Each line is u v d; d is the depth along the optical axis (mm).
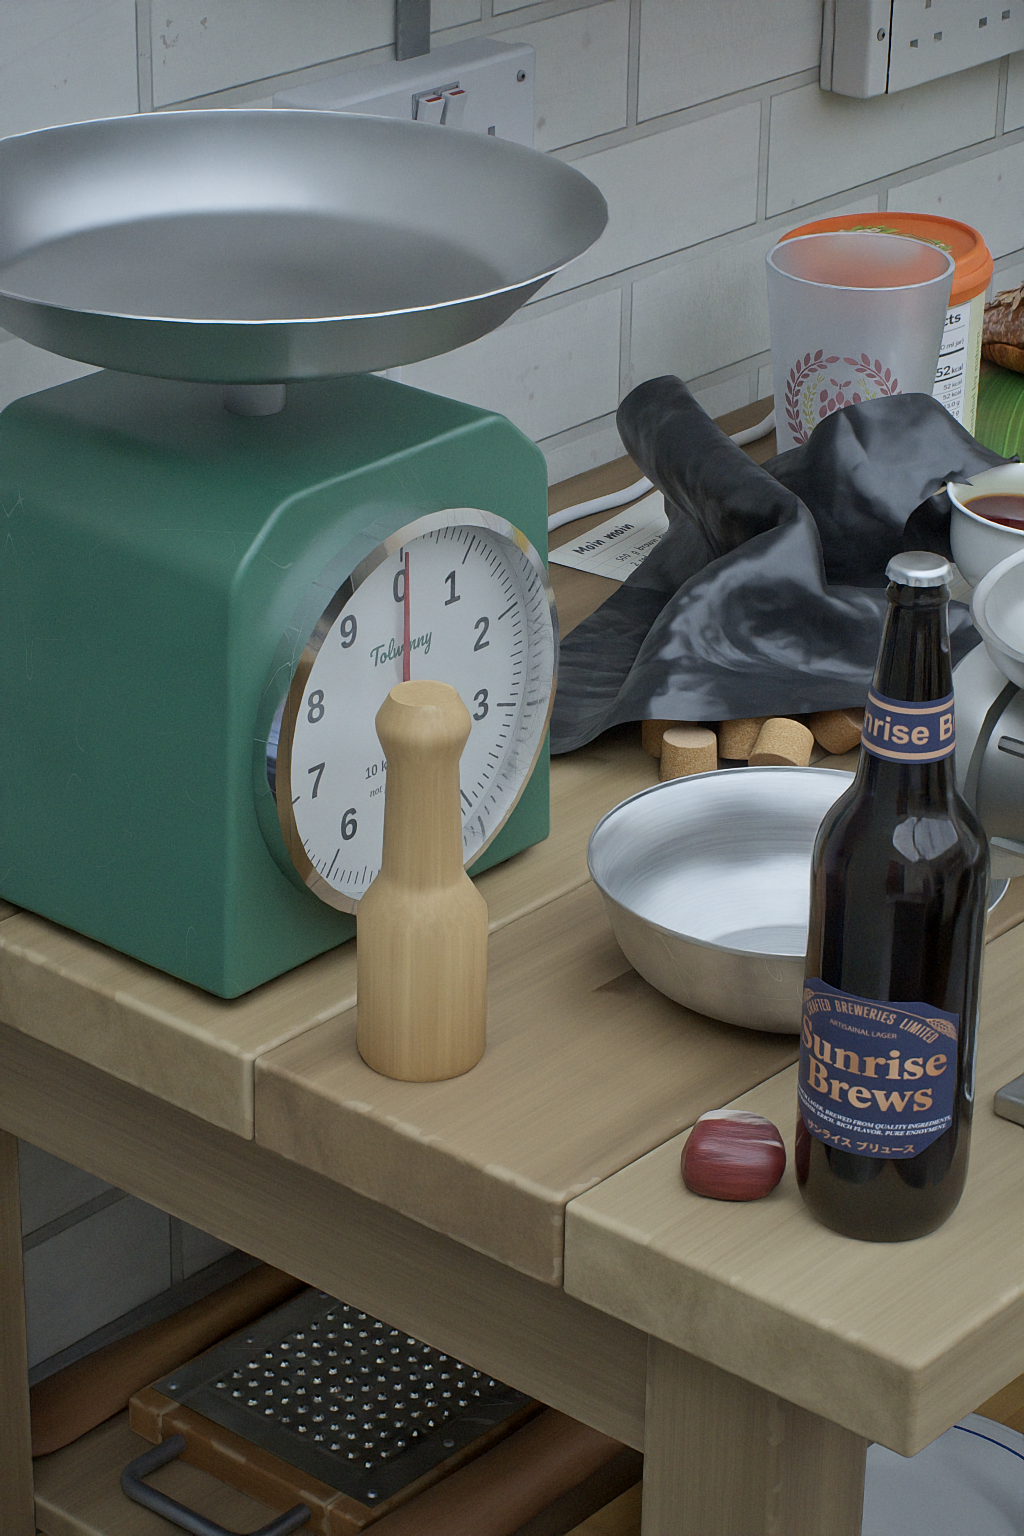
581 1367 1403
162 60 1641
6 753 1468
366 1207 1455
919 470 1780
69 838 1457
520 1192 1325
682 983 1396
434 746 1334
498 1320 1425
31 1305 1816
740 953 1367
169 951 1437
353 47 1732
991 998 1450
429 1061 1380
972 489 1796
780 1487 1337
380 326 1319
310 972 1460
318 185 1521
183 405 1448
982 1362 1261
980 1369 1261
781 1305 1259
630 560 1843
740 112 1975
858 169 2074
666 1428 1360
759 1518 1343
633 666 1641
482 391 1878
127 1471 1747
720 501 1735
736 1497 1347
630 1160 1342
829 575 1789
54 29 1588
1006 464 1804
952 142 2138
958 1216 1308
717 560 1677
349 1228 1466
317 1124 1387
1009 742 1314
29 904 1485
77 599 1415
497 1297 1421
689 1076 1392
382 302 1447
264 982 1437
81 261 1472
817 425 1792
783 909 1499
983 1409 1799
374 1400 1790
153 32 1632
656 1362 1352
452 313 1332
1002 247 2211
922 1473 1739
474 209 1489
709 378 2023
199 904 1418
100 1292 1853
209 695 1381
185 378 1343
